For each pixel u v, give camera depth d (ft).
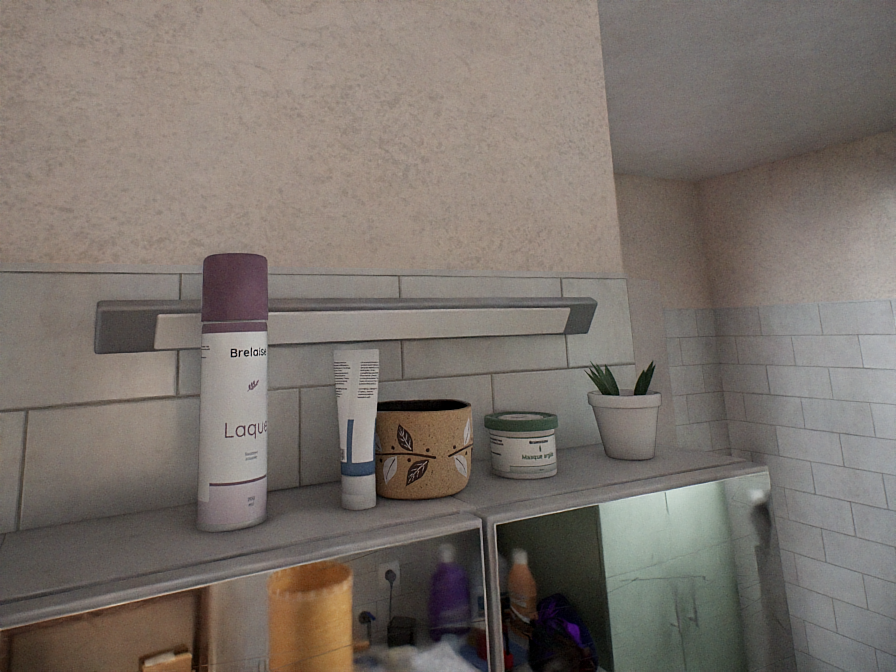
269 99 1.876
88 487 1.487
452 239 2.086
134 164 1.672
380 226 1.972
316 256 1.859
